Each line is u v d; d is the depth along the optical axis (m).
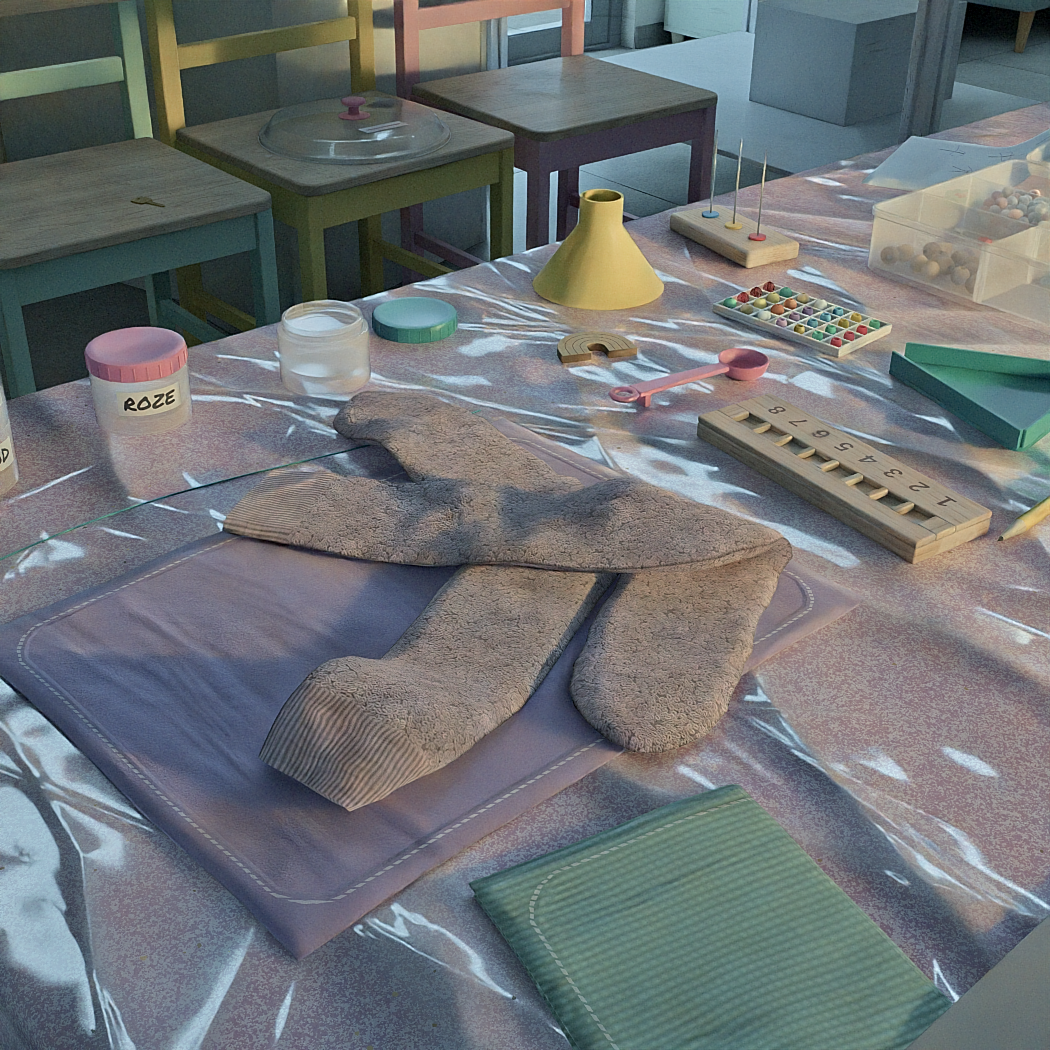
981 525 0.654
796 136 3.044
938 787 0.511
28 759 0.519
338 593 0.610
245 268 2.707
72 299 2.852
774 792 0.507
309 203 2.053
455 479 0.662
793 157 2.914
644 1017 0.419
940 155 1.167
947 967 0.440
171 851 0.479
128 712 0.539
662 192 3.464
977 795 0.507
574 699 0.539
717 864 0.473
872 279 0.932
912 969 0.438
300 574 0.622
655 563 0.597
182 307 2.436
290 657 0.571
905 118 2.533
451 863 0.476
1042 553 0.646
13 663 0.564
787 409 0.741
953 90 3.386
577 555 0.606
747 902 0.459
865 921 0.454
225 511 0.671
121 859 0.476
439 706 0.507
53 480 0.694
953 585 0.623
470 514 0.639
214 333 2.256
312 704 0.502
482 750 0.522
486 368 0.809
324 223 2.094
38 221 1.892
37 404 0.764
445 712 0.506
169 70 2.226
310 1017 0.421
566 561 0.605
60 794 0.503
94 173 2.070
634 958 0.438
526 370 0.807
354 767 0.491
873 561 0.639
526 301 0.894
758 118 3.161
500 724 0.522
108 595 0.605
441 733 0.501
